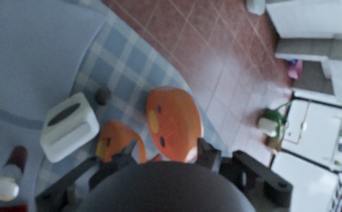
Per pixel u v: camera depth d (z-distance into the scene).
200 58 1.521
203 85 1.581
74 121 0.177
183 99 0.255
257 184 0.097
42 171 0.259
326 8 1.393
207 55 1.559
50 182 0.267
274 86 2.263
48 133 0.167
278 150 2.380
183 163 0.055
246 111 1.979
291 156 2.335
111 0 1.075
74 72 0.268
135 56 0.320
